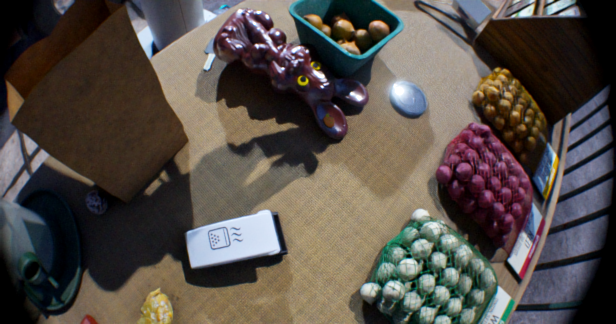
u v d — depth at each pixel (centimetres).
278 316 25.7
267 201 30.0
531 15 34.8
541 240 31.4
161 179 29.5
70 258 23.4
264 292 26.5
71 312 21.5
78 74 13.3
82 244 25.1
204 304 25.2
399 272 24.9
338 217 30.2
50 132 13.4
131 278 24.9
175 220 28.1
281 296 26.5
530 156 33.9
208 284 26.1
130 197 27.7
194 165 30.5
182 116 32.5
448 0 49.3
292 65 30.4
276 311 25.9
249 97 34.4
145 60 18.0
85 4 14.4
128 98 19.1
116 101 18.1
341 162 32.5
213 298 25.6
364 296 25.5
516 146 34.7
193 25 69.3
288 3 41.7
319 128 33.8
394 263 25.9
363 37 36.2
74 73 13.0
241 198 29.8
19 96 12.4
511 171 30.9
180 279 25.8
